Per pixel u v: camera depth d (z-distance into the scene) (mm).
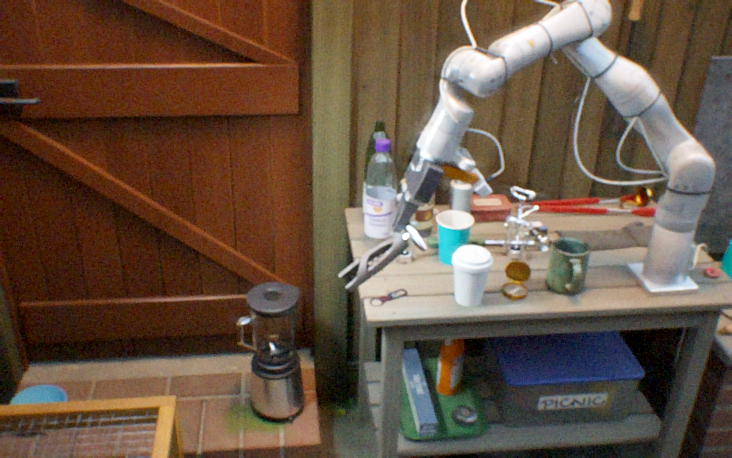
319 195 2124
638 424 2105
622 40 2031
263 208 2215
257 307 2016
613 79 1599
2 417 1724
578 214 2142
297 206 2224
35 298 2278
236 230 2240
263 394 2146
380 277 1829
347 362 2457
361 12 1923
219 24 1948
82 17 1904
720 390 2038
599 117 2122
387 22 1933
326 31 1905
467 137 2120
